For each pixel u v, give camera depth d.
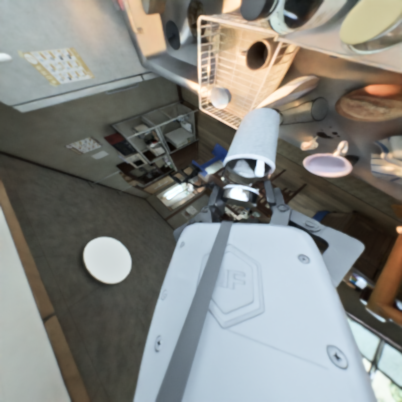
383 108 0.298
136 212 3.091
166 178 4.586
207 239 0.102
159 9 0.709
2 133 1.284
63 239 1.131
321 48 0.227
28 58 0.701
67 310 0.780
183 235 0.115
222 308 0.066
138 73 1.061
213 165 3.573
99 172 2.485
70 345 0.679
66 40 0.727
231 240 0.094
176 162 3.220
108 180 2.836
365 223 1.399
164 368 0.058
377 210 1.332
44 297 0.179
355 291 2.538
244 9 0.132
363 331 2.088
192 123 2.373
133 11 0.701
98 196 2.285
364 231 1.356
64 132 1.597
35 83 0.784
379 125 0.371
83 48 0.786
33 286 0.180
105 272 1.089
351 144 0.449
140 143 2.518
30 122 1.341
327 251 0.084
